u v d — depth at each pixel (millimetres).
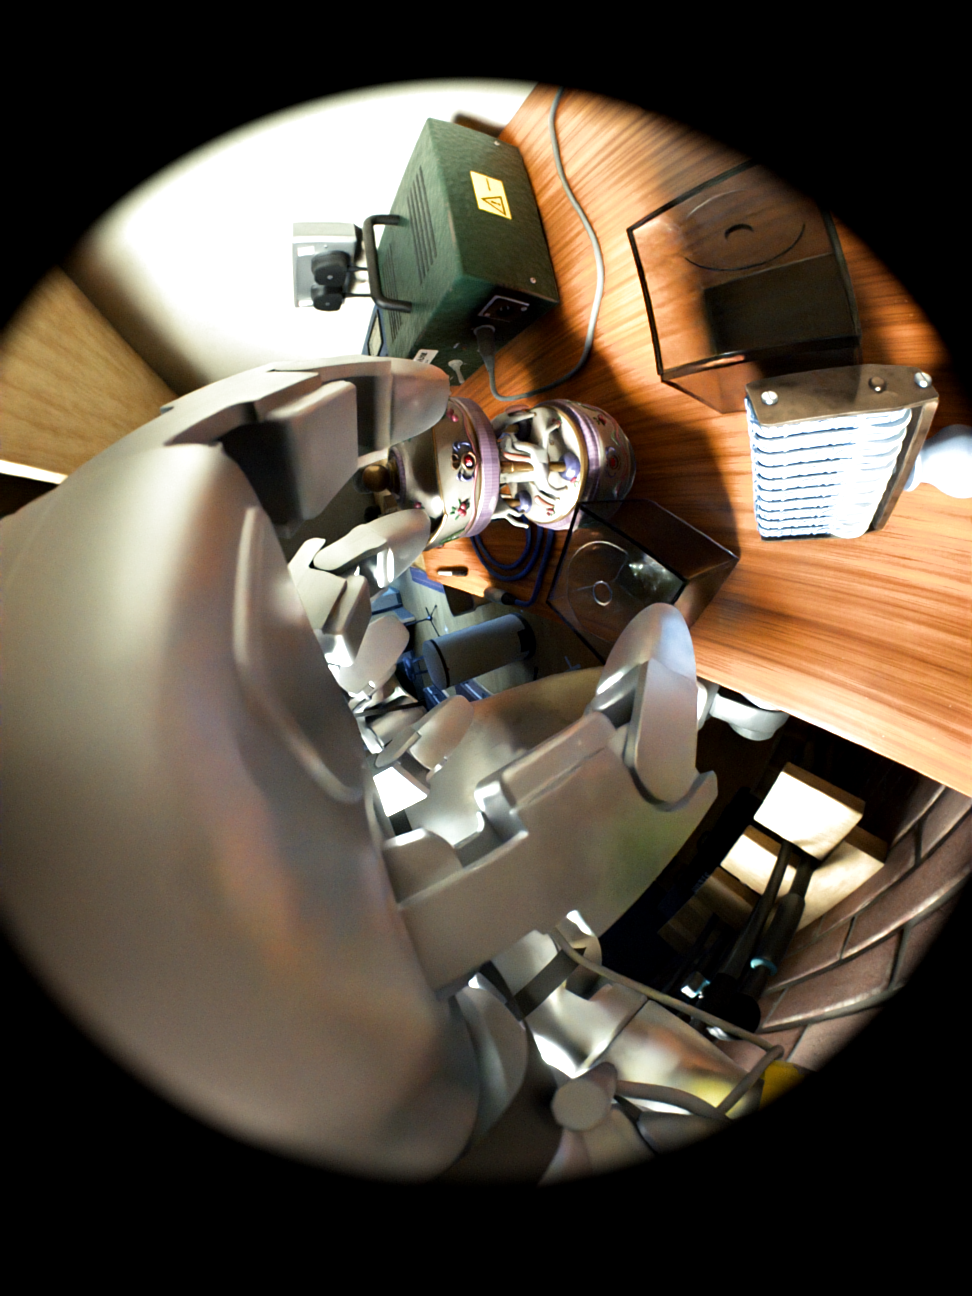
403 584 5272
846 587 86
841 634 92
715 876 370
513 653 2004
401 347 235
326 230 172
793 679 122
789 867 239
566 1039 73
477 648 1887
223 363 378
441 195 91
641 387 149
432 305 162
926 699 52
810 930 173
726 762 915
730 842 784
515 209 108
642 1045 57
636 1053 54
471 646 1880
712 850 863
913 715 58
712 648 170
